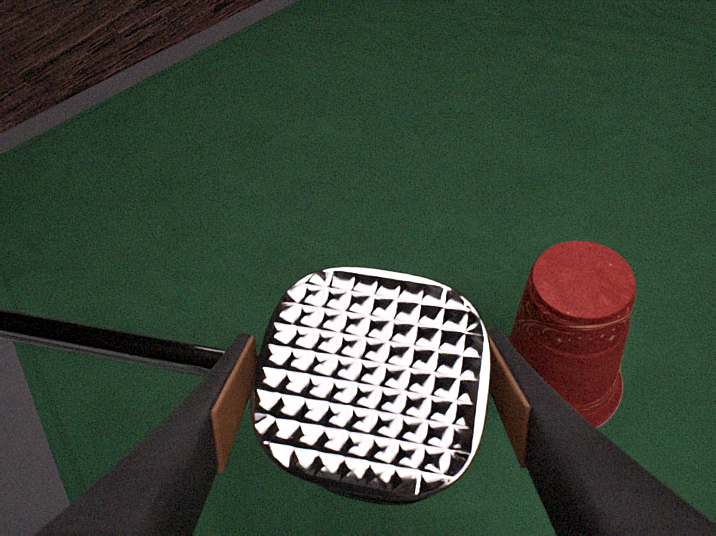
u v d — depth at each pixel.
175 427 0.100
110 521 0.076
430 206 0.468
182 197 0.529
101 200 0.547
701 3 0.588
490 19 0.635
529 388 0.111
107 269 0.486
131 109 0.643
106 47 0.679
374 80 0.597
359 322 0.130
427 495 0.116
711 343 0.353
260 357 0.130
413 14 0.671
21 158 0.619
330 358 0.128
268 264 0.458
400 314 0.130
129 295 0.462
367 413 0.123
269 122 0.581
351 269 0.137
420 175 0.493
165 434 0.098
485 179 0.477
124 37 0.685
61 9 0.626
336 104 0.581
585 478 0.083
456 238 0.442
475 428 0.121
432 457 0.117
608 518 0.075
